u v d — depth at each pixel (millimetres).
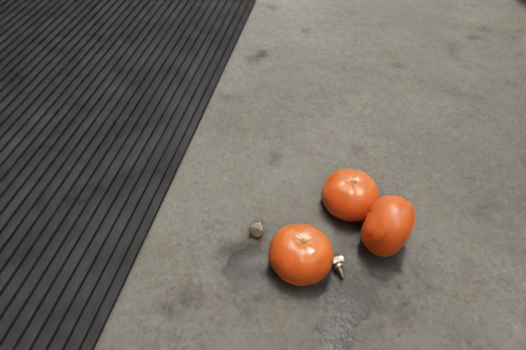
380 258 413
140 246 402
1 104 518
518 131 553
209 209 439
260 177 472
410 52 661
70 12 664
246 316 367
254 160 488
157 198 440
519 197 477
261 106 552
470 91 604
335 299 382
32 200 425
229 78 587
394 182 480
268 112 545
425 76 621
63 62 581
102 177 451
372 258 413
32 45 599
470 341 365
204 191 454
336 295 385
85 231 408
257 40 655
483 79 625
